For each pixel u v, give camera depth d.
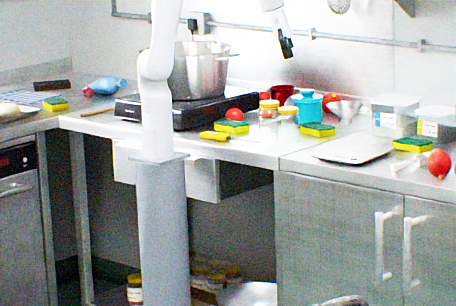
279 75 4.577
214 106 4.296
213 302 4.605
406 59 4.186
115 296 4.736
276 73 4.585
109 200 5.368
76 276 5.548
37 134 4.503
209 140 4.084
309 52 4.460
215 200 4.080
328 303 3.223
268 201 4.745
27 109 4.602
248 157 3.934
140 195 3.991
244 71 4.690
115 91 4.818
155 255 4.009
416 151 3.819
